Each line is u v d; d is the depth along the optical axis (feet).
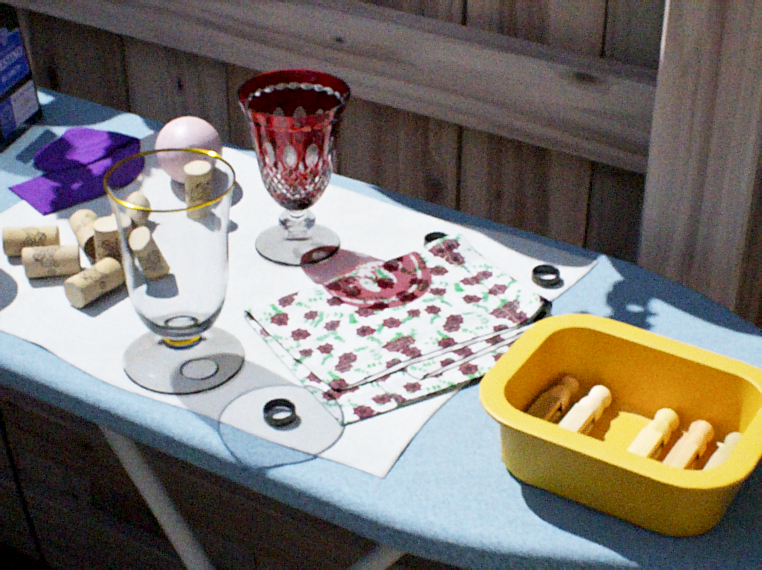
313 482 3.178
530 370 3.258
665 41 3.669
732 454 2.946
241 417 3.358
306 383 3.461
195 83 5.170
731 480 2.880
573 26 4.263
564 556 2.996
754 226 3.882
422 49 4.430
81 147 4.459
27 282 3.842
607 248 4.567
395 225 4.097
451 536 3.041
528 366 3.243
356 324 3.629
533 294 3.676
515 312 3.666
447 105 4.479
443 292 3.755
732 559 2.973
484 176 4.689
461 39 4.360
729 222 3.815
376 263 3.927
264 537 5.986
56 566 7.004
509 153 4.595
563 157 4.495
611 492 3.028
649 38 4.152
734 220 3.804
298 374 3.491
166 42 4.978
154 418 3.368
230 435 3.307
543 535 3.031
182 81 5.198
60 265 3.825
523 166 4.590
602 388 3.339
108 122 4.641
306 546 5.867
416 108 4.547
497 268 3.833
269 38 4.728
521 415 3.052
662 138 3.803
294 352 3.552
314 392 3.432
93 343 3.606
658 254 3.978
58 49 5.459
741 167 3.722
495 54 4.300
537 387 3.318
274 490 3.228
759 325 4.405
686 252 3.928
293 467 3.213
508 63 4.291
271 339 3.607
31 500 6.845
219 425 3.338
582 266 3.915
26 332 3.645
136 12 4.986
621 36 4.195
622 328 3.324
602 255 3.970
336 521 3.167
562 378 3.376
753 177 3.729
